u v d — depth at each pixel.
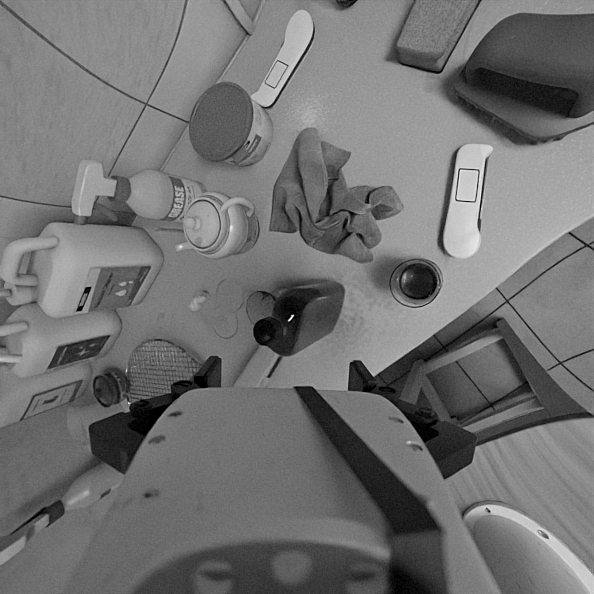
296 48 0.484
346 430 0.091
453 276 0.448
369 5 0.446
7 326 0.605
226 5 0.493
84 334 0.719
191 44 0.498
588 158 0.365
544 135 0.350
